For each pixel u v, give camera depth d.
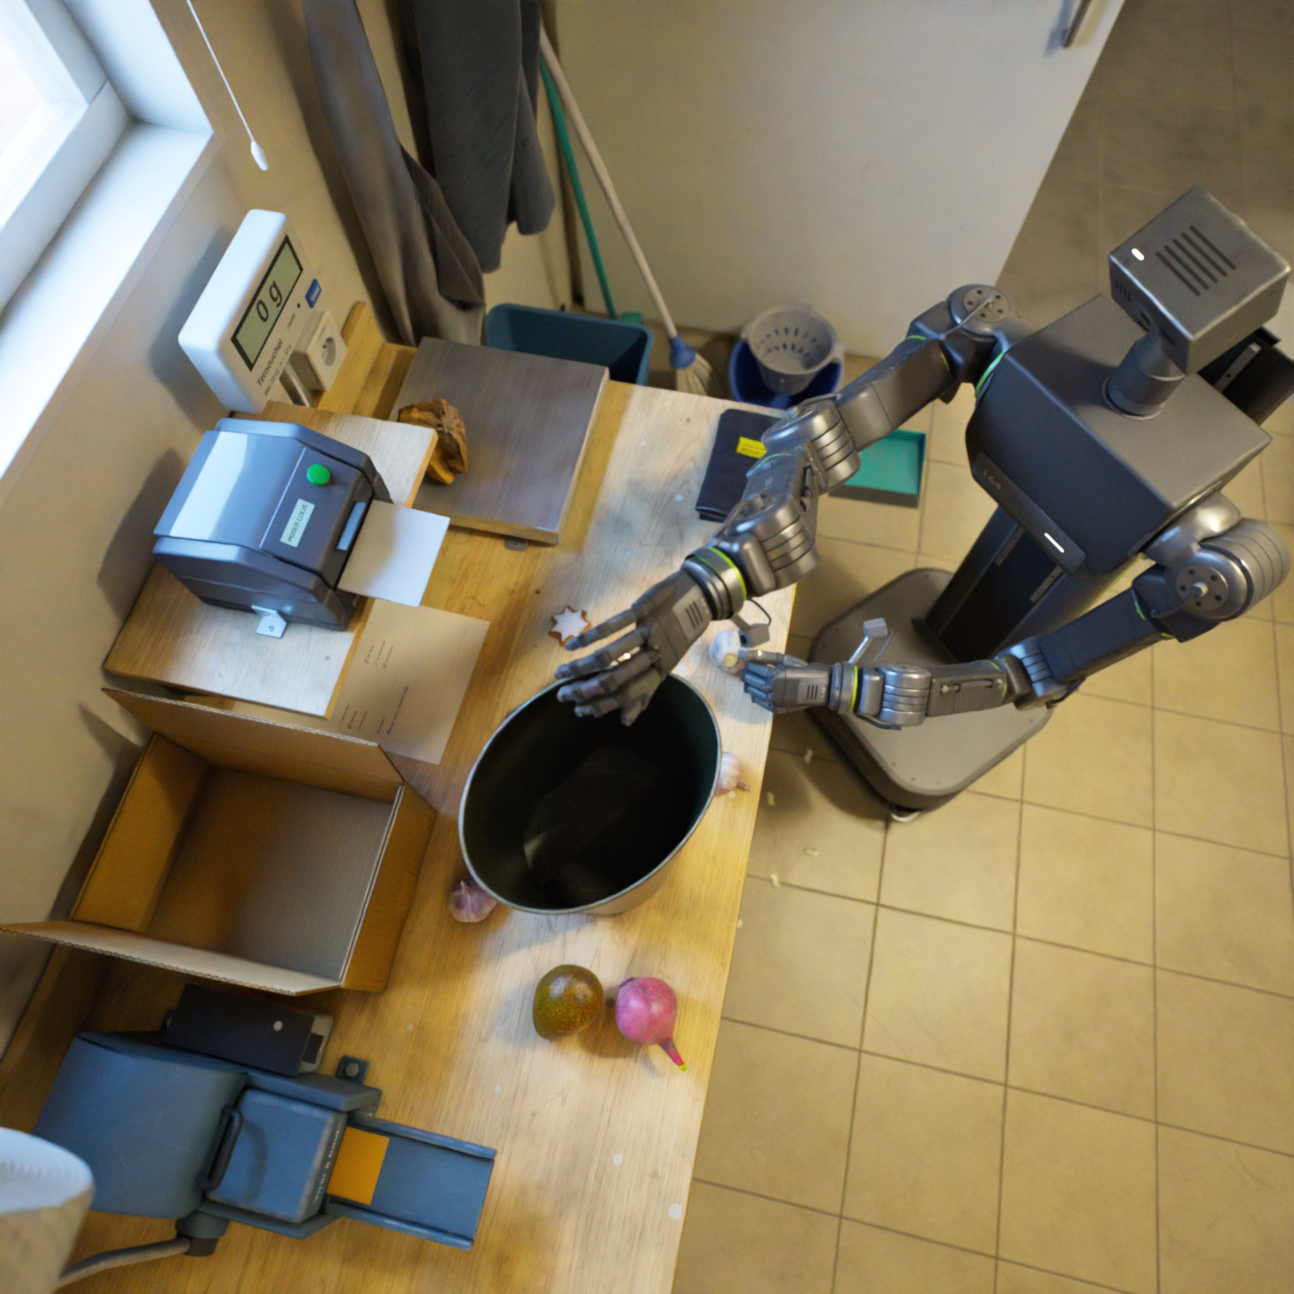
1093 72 2.974
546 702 0.849
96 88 0.901
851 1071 1.760
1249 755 2.010
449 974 1.014
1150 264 0.783
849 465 0.978
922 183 1.957
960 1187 1.677
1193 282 0.764
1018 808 1.968
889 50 1.718
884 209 2.037
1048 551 1.147
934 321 1.067
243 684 0.926
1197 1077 1.747
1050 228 2.684
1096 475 0.984
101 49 0.886
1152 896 1.888
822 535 2.256
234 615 0.959
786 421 0.997
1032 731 1.781
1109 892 1.892
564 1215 0.917
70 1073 0.812
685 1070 0.942
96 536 0.898
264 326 0.947
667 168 2.068
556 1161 0.937
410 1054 0.981
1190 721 2.044
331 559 0.882
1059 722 2.047
